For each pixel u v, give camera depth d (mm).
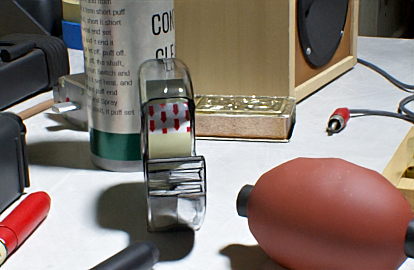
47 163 497
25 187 450
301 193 334
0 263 366
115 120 470
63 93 575
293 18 568
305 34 592
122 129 471
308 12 635
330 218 327
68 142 533
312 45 610
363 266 328
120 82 463
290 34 567
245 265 365
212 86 608
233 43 590
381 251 325
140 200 439
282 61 575
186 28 605
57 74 652
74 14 792
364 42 786
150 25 457
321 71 634
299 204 333
